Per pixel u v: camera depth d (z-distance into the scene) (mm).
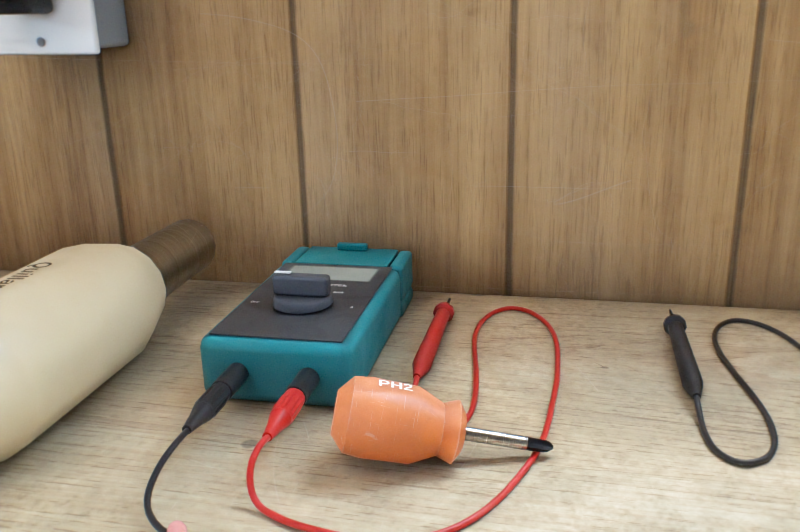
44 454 354
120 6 520
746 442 352
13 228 598
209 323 496
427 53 498
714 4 458
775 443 345
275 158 539
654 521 300
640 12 467
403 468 337
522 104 496
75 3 486
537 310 506
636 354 440
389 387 331
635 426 367
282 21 510
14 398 322
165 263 470
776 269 497
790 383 404
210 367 392
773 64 461
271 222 555
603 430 364
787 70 461
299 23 508
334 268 483
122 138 557
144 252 463
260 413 385
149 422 379
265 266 566
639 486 322
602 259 517
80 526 304
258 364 386
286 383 386
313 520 305
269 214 553
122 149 560
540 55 485
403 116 513
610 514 305
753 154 479
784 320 482
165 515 309
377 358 442
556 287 529
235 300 533
